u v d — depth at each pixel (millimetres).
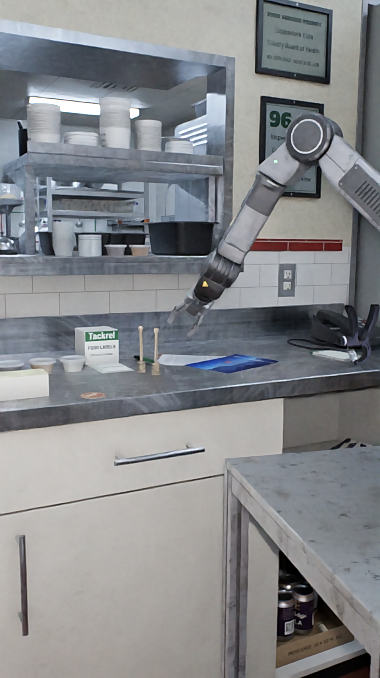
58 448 1217
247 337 2080
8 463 1176
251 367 1568
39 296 1781
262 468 1186
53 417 1192
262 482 1116
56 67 2009
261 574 1490
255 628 1504
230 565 1234
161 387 1343
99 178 2105
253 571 1478
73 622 1282
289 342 1950
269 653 1535
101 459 1262
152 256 1783
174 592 1385
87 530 1269
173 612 1391
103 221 8337
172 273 1961
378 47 2141
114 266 1734
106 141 1876
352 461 1229
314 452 1281
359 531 927
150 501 1326
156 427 1309
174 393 1304
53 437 1210
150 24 1821
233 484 1198
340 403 2285
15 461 1182
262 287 2120
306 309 2175
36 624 1246
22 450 1185
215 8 1907
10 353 1732
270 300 2142
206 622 1435
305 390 1460
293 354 1764
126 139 1887
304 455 1262
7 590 1209
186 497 1365
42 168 1839
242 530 1230
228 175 2002
